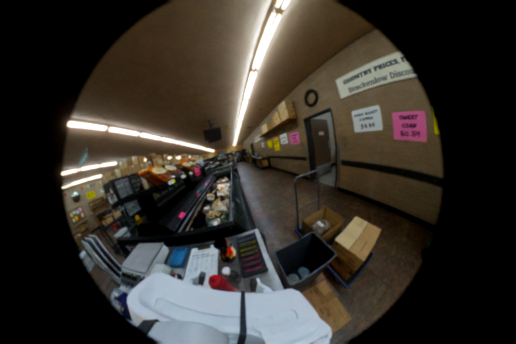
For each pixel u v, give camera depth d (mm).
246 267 331
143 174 564
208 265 365
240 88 1960
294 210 1820
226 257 365
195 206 1133
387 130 590
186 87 1312
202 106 2289
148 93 891
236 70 1303
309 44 652
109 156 1474
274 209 2042
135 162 2580
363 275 317
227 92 2003
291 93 2423
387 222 577
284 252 622
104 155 1175
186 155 8586
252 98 2611
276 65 1272
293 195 2391
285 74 1568
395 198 589
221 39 569
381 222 657
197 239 601
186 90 1397
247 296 64
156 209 681
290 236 1255
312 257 660
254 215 2000
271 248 1142
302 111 2352
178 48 459
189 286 56
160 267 258
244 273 302
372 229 403
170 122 2347
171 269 310
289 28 426
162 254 360
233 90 1981
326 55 791
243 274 298
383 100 458
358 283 284
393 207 611
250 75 1466
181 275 288
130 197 432
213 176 2721
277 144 4588
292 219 1596
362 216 975
